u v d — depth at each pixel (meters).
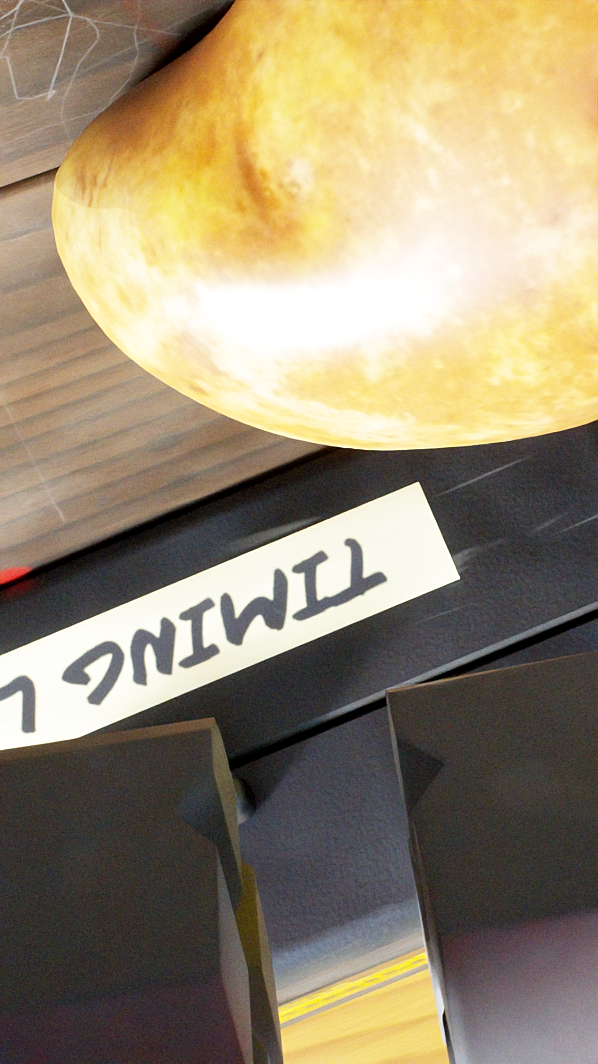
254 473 0.281
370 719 0.267
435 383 0.143
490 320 0.137
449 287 0.136
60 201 0.157
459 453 0.276
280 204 0.138
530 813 0.057
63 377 0.221
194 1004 0.052
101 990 0.052
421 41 0.128
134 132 0.149
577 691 0.062
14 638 0.277
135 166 0.146
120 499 0.269
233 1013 0.054
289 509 0.277
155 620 0.275
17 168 0.173
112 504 0.270
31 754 0.064
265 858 0.263
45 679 0.274
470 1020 0.054
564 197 0.129
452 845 0.056
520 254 0.133
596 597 0.267
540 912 0.052
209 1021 0.053
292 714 0.268
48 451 0.241
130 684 0.272
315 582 0.273
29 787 0.061
